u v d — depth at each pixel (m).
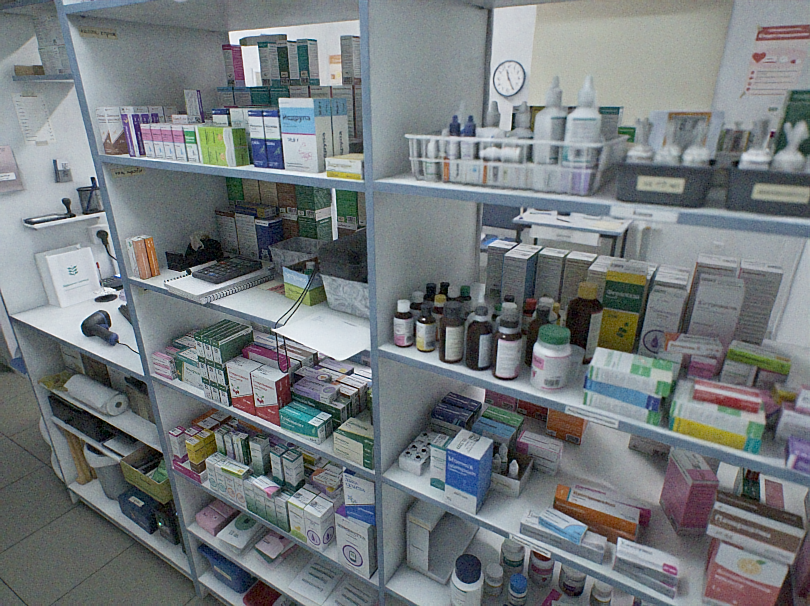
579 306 0.832
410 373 1.058
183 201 1.404
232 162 0.982
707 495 0.859
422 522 1.129
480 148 0.751
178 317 1.466
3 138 1.729
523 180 0.700
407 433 1.105
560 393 0.783
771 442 0.673
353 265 1.108
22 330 1.897
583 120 0.645
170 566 1.909
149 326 1.394
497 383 0.811
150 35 1.237
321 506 1.252
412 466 1.038
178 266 1.349
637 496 0.985
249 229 1.435
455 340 0.849
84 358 1.948
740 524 0.715
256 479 1.333
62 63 1.603
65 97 1.861
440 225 1.037
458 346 0.856
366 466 1.066
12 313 1.858
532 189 0.711
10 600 1.786
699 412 0.668
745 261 0.906
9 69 1.705
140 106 1.183
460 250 1.145
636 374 0.696
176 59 1.305
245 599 1.641
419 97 0.872
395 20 0.771
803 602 0.781
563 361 0.763
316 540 1.262
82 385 1.816
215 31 1.382
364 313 1.063
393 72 0.794
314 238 1.388
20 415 2.811
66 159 1.885
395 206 0.878
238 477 1.361
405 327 0.906
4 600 1.786
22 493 2.262
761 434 0.637
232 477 1.381
